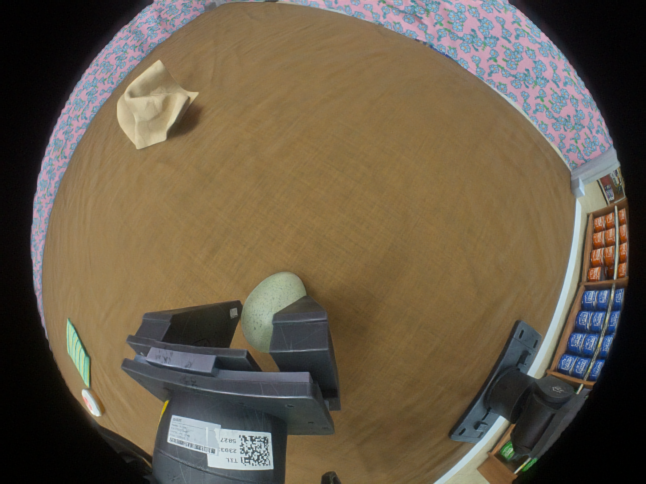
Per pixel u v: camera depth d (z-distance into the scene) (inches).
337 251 9.06
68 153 9.27
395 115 10.06
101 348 7.93
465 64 10.70
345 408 8.12
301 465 7.53
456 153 9.85
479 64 9.88
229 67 10.56
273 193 9.36
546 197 9.73
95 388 7.24
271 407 2.63
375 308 8.77
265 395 2.40
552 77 6.00
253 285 8.81
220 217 9.18
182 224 9.12
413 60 10.84
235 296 8.73
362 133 9.85
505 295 8.88
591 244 41.20
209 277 8.82
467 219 9.36
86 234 8.92
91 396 6.18
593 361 19.15
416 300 8.83
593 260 38.05
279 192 9.37
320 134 9.80
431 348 8.54
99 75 7.28
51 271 8.30
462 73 10.89
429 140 9.90
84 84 5.64
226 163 9.55
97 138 10.01
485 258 9.12
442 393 8.21
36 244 6.33
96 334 8.05
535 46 4.89
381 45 11.00
